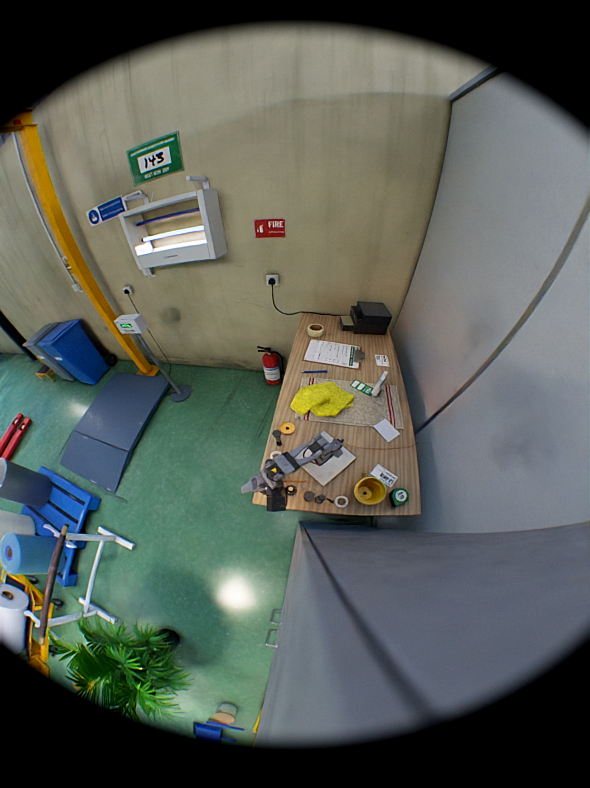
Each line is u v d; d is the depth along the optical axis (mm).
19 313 1785
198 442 1729
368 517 1303
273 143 601
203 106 364
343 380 1043
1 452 1308
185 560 1056
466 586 67
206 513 1322
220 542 1179
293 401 935
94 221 916
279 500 457
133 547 1045
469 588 63
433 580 90
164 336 2021
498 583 57
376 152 582
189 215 988
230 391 2118
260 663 523
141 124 381
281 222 1022
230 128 510
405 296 1326
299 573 215
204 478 1513
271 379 2082
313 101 366
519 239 325
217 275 1389
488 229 436
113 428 1707
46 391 2120
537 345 342
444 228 709
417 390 1069
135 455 1604
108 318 1564
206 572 1012
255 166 724
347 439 828
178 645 552
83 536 780
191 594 878
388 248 1064
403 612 53
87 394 2087
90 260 1221
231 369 2331
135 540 1099
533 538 133
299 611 113
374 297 1387
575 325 225
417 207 800
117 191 757
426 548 227
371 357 1159
